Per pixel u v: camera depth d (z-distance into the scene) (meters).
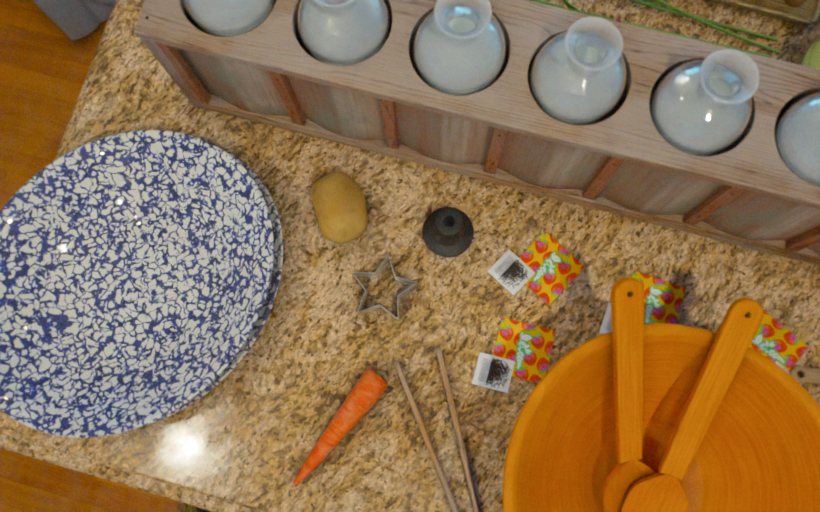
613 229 0.914
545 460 0.780
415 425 0.874
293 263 0.915
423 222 0.921
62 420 0.815
